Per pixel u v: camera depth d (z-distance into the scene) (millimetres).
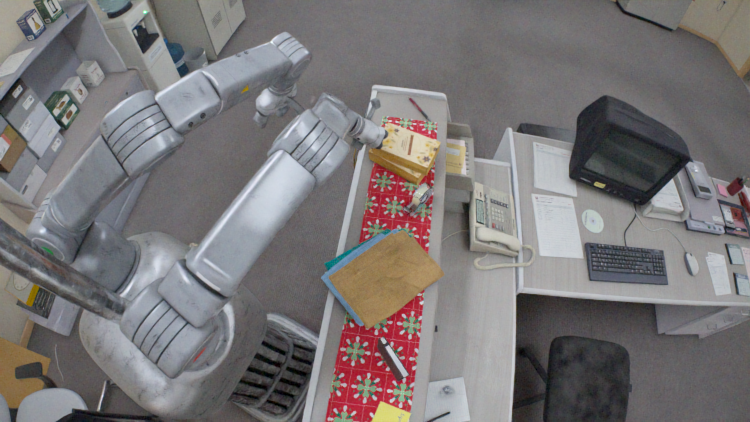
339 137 519
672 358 1674
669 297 1203
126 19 2005
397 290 852
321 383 779
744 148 2642
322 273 2052
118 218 2142
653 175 1223
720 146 2630
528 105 2772
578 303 1916
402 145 1033
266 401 1194
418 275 871
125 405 1609
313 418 737
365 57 3076
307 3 3651
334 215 2247
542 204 1448
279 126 2645
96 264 560
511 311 1193
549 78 2977
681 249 1316
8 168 1332
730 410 1408
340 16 3473
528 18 3555
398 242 916
